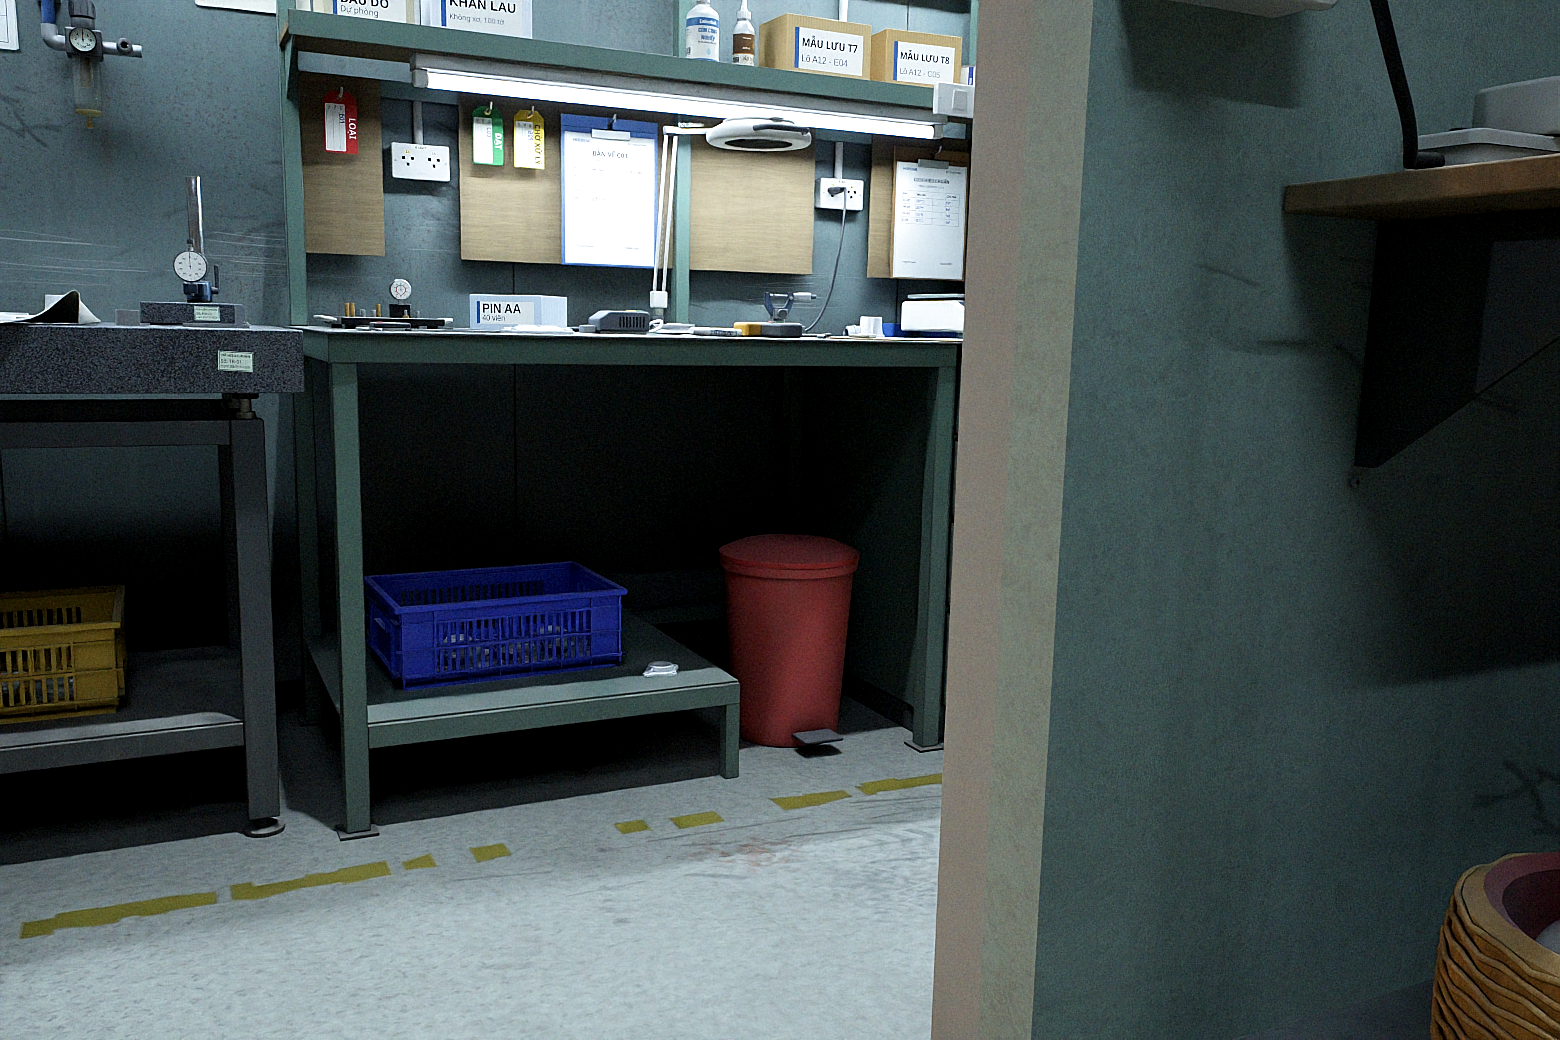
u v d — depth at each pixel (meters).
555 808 2.272
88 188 2.443
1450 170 0.611
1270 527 0.739
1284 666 0.762
